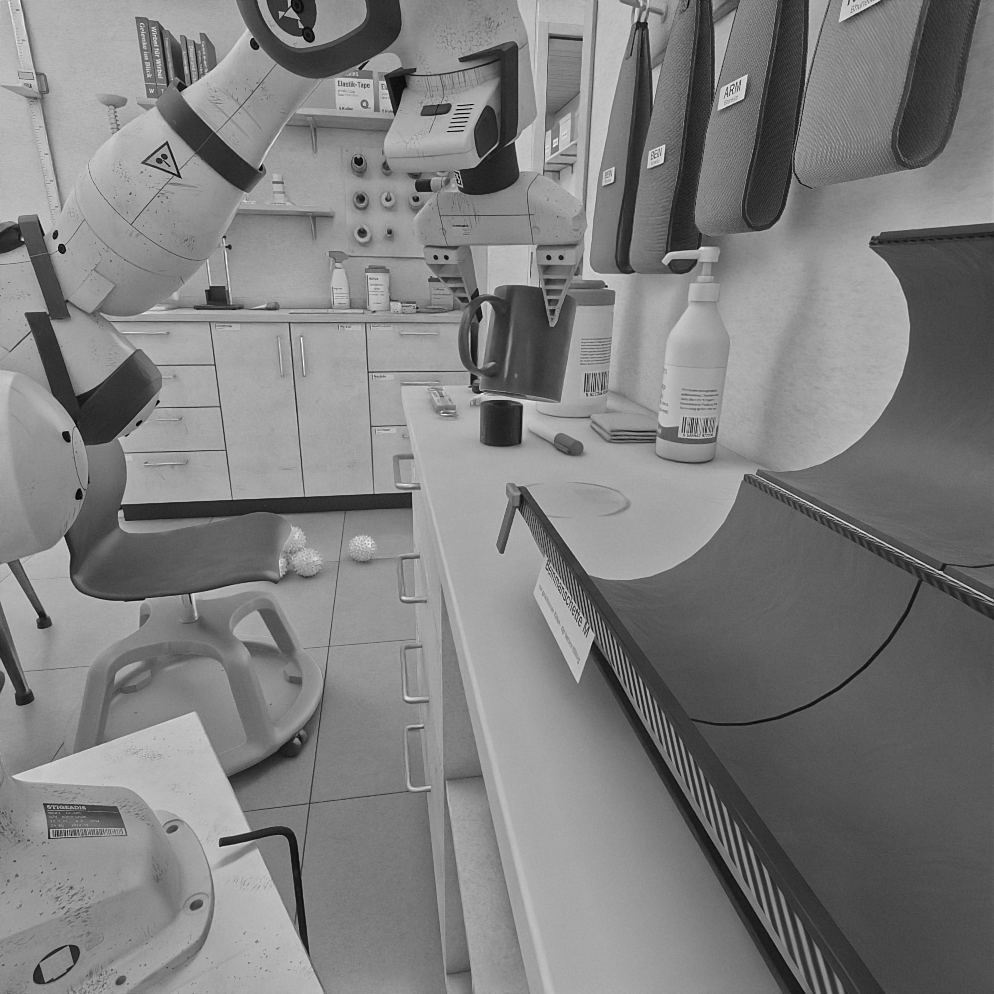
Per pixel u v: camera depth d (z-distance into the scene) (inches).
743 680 12.78
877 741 10.58
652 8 35.22
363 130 112.01
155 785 22.10
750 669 13.00
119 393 22.63
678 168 29.54
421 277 121.64
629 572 18.33
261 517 63.23
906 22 16.74
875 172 18.67
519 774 10.84
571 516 22.54
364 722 62.71
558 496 24.57
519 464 28.66
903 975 7.39
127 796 18.19
